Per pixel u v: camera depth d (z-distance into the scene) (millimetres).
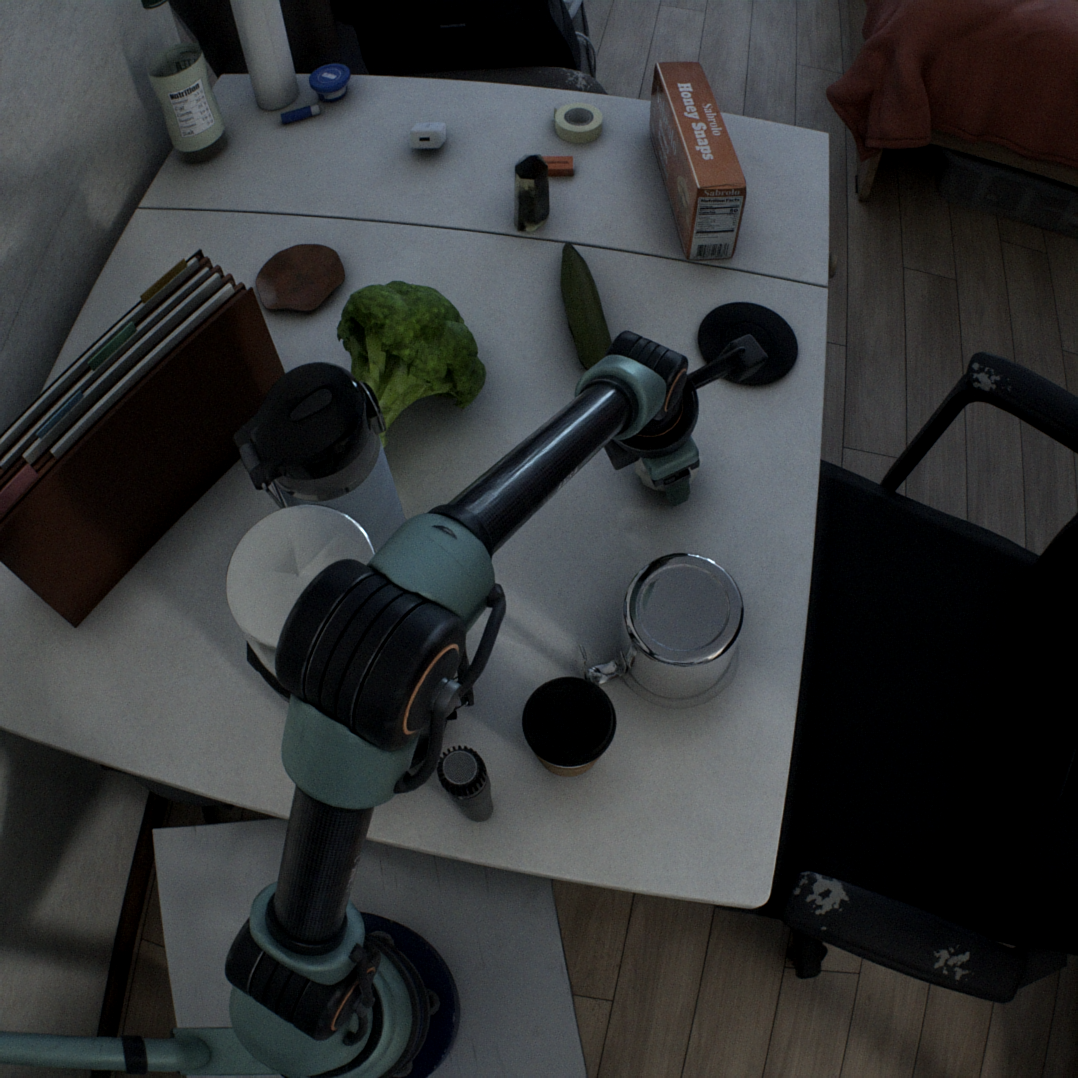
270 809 764
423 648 382
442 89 1126
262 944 484
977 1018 1319
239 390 836
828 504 1151
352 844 451
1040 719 893
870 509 1148
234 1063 624
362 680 381
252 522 874
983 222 2023
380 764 410
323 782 411
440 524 431
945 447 1762
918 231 2000
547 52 1442
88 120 943
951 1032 1312
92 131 958
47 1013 1100
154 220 1041
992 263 1968
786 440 908
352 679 381
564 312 970
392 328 794
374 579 405
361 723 387
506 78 1369
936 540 1131
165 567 855
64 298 1000
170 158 1088
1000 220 2029
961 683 1062
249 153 1084
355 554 540
